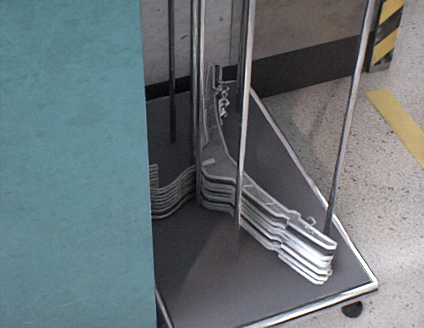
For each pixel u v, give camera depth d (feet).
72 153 2.625
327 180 4.619
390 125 4.939
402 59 5.389
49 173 2.647
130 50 2.425
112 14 2.310
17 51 2.274
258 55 4.821
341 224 4.039
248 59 2.972
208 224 4.005
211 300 3.696
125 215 2.937
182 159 4.310
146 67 4.567
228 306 3.675
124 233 3.005
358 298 3.757
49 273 2.999
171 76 4.059
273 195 4.145
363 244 4.303
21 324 3.149
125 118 2.608
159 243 3.917
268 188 4.178
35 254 2.896
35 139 2.523
